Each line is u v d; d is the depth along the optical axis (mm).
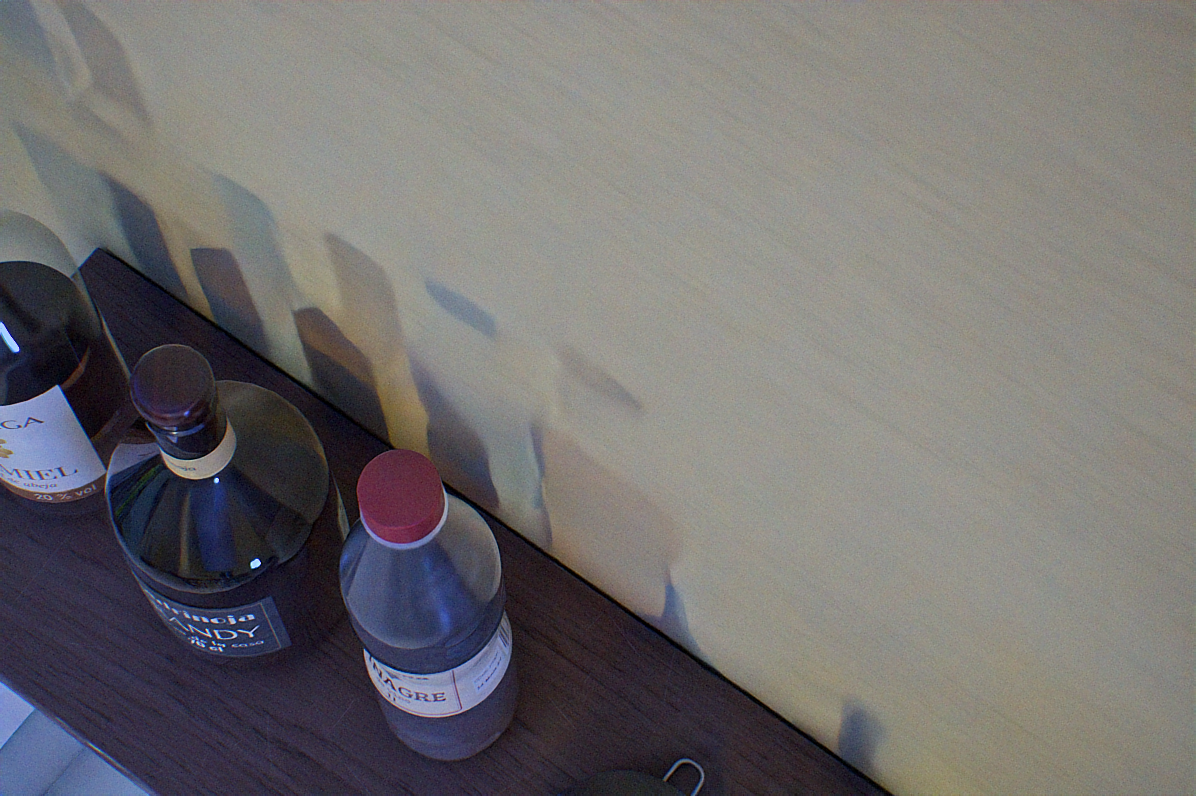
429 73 768
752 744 1093
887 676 955
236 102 912
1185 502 666
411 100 796
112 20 929
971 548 792
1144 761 845
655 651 1114
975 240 623
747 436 843
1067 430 676
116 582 1136
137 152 1049
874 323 701
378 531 864
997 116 568
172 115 975
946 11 546
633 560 1056
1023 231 603
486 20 708
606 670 1110
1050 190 579
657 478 944
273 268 1056
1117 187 559
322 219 957
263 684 1112
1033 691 861
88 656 1120
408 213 886
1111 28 512
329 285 1023
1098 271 595
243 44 857
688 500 941
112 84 994
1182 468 651
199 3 853
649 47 654
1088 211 576
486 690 1019
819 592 927
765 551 930
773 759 1090
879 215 646
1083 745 872
